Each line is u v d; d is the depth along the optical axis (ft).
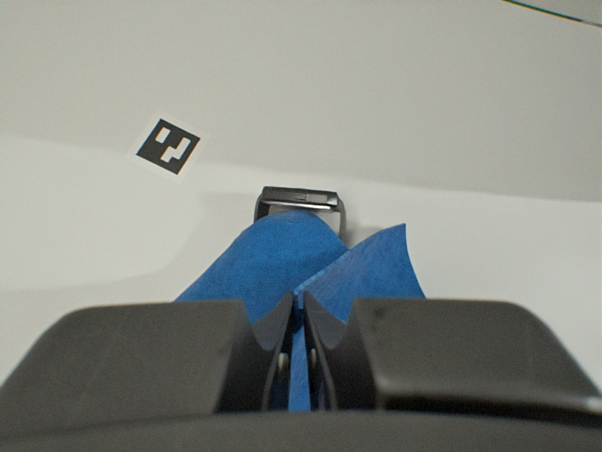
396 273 0.672
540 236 0.709
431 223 0.712
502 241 0.705
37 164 0.730
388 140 0.759
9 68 0.780
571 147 0.758
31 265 0.680
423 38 0.823
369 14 0.838
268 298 0.594
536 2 0.829
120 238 0.694
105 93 0.773
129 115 0.762
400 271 0.675
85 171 0.728
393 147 0.755
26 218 0.702
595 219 0.720
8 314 0.659
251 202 0.718
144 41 0.808
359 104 0.780
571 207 0.725
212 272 0.606
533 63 0.807
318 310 0.353
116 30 0.812
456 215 0.718
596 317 0.674
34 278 0.674
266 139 0.755
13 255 0.684
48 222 0.701
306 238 0.585
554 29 0.827
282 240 0.585
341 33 0.825
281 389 0.273
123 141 0.747
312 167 0.740
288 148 0.751
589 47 0.815
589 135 0.764
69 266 0.680
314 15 0.836
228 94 0.781
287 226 0.595
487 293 0.679
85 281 0.673
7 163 0.729
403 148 0.755
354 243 0.699
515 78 0.798
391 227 0.660
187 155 0.741
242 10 0.835
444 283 0.682
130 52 0.800
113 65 0.791
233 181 0.729
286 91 0.786
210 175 0.731
